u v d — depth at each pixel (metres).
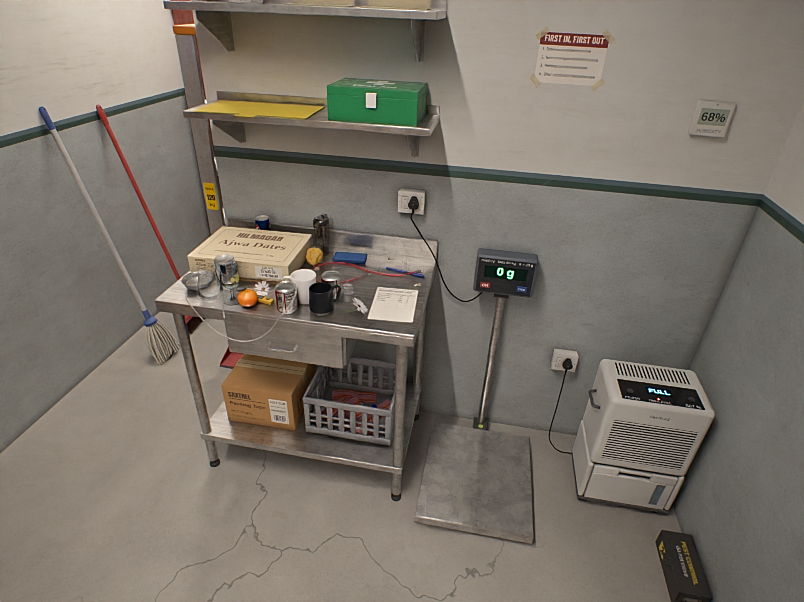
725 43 1.469
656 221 1.776
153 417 2.362
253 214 2.067
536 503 2.029
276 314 1.619
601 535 1.913
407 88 1.530
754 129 1.570
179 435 2.272
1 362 2.096
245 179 1.992
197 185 3.379
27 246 2.152
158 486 2.033
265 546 1.829
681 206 1.733
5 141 1.991
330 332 1.597
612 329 2.033
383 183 1.893
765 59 1.470
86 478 2.051
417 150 1.799
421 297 1.743
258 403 2.009
